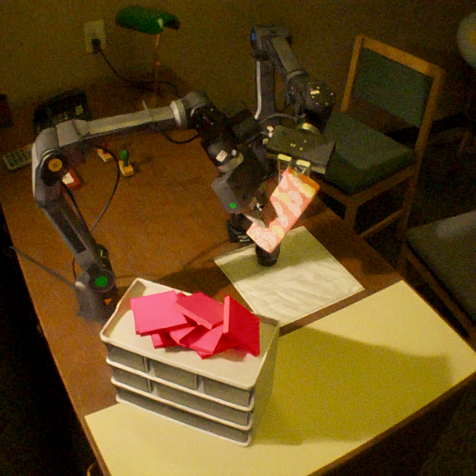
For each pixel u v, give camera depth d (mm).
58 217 999
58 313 1202
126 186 1575
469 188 2922
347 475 1048
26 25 1836
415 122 2254
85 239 1055
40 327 1247
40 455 1696
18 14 1793
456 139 3034
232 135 1038
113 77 2149
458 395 1128
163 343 886
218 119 998
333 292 1262
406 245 1898
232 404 888
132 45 2108
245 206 1051
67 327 1172
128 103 1978
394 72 2260
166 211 1487
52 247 1372
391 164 2183
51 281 1279
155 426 991
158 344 884
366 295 1256
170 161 1676
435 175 3010
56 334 1156
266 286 1277
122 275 1300
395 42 2776
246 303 1237
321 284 1282
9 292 2283
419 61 2154
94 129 931
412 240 1843
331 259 1348
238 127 1026
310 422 1000
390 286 1276
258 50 1412
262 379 903
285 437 976
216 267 1325
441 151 3217
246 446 958
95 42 1982
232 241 1391
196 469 923
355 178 2094
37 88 2009
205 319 864
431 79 2135
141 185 1579
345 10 2501
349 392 1051
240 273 1308
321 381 1073
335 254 1363
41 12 1837
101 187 1572
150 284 999
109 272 1101
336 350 1133
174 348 904
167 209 1494
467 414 1823
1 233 2286
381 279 1296
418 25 2783
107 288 1122
